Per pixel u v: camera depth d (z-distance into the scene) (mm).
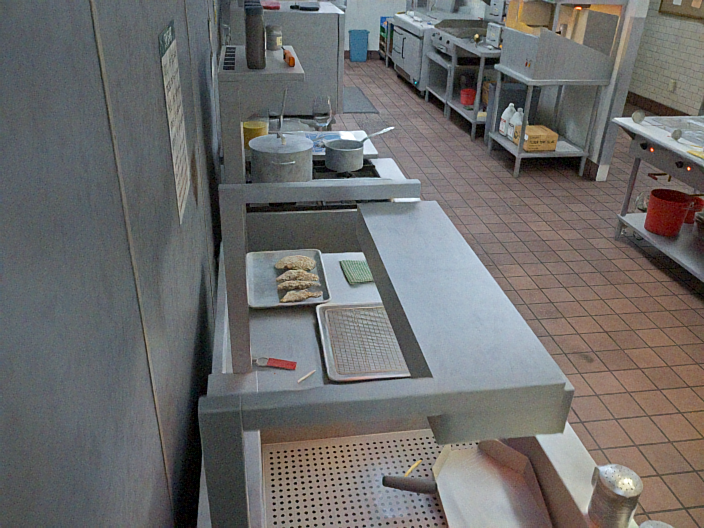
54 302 498
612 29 5921
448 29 7430
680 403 2756
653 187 5285
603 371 2949
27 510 422
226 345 1511
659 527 948
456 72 7903
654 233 3957
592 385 2851
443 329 754
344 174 2719
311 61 3792
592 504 1067
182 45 1586
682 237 3927
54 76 526
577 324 3312
